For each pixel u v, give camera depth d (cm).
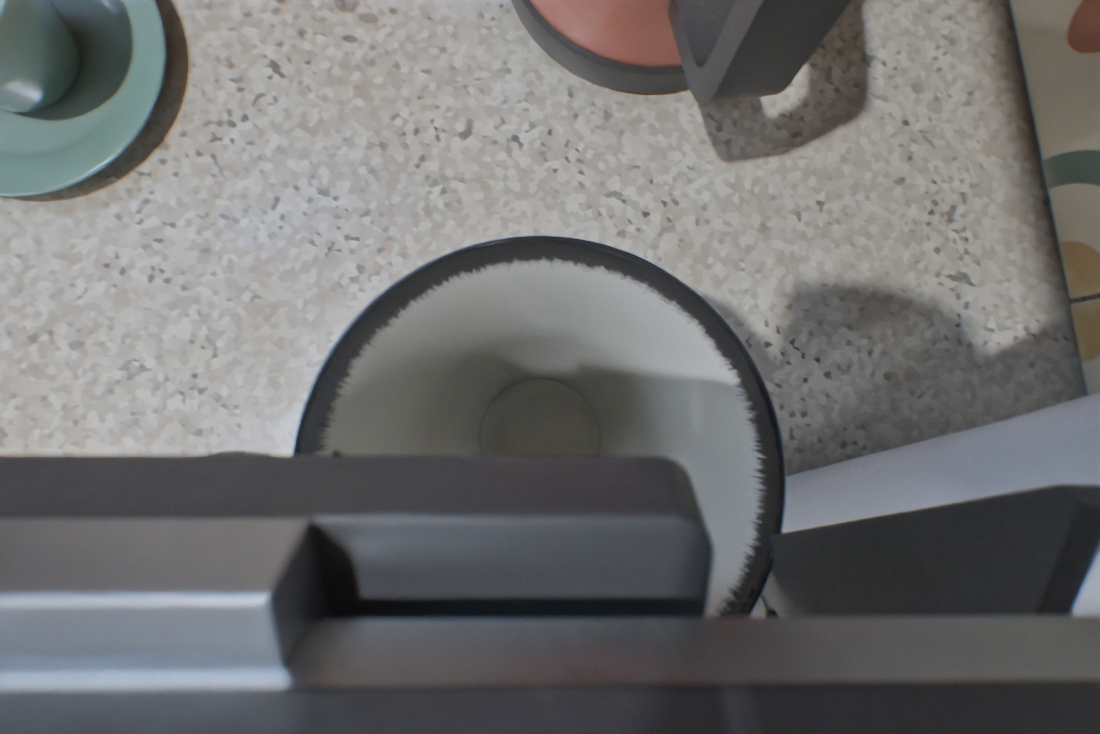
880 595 8.0
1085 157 25.6
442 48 27.6
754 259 27.4
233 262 26.7
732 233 27.5
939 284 27.6
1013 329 27.6
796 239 27.5
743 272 27.4
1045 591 5.4
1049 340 27.6
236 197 26.8
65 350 26.2
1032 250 27.9
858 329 27.4
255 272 26.7
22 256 26.4
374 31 27.6
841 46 28.2
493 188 27.3
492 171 27.3
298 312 26.6
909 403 27.2
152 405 26.1
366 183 27.1
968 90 28.3
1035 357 27.5
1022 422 15.6
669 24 22.7
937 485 17.1
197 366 26.3
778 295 27.3
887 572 7.8
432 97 27.4
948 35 28.4
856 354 27.3
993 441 15.9
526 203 27.3
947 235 27.8
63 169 25.6
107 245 26.5
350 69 27.4
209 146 27.0
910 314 27.5
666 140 27.7
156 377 26.2
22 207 26.5
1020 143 28.2
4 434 25.8
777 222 27.6
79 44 26.5
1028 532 5.6
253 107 27.1
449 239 27.0
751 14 15.1
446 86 27.5
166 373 26.2
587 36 24.6
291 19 27.5
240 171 26.9
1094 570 15.2
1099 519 5.1
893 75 28.2
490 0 27.8
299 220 26.9
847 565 8.9
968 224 27.9
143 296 26.4
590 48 25.5
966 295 27.6
